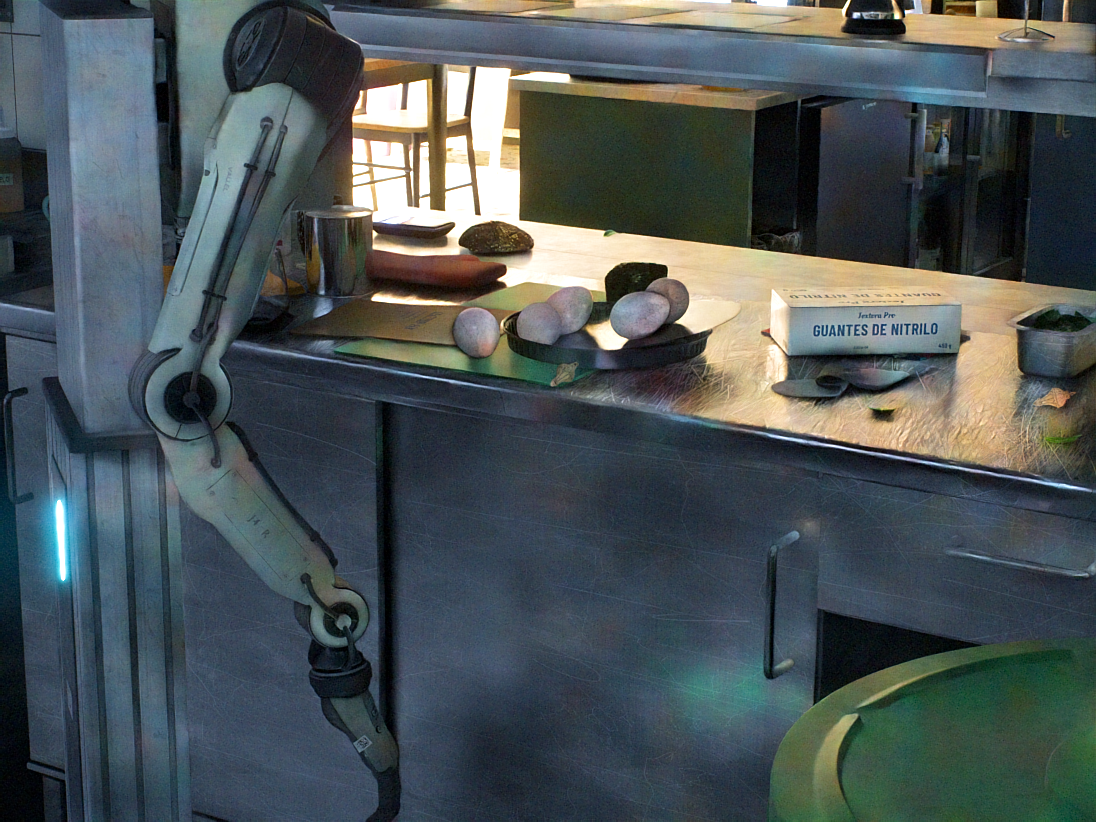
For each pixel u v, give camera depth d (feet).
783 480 8.434
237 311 7.085
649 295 9.176
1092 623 7.800
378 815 7.589
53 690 10.812
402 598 9.581
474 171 27.486
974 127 21.657
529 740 9.379
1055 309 9.432
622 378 9.007
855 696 6.180
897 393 8.810
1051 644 6.575
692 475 8.648
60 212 7.577
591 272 11.052
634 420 8.595
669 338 9.098
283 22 7.022
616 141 18.069
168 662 7.690
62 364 7.915
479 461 9.192
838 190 19.134
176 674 7.693
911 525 8.096
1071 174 15.551
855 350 9.397
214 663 10.179
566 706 9.233
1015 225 23.079
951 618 8.093
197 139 7.370
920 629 8.173
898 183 20.243
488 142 32.334
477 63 10.469
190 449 7.119
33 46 12.570
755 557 8.577
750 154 17.446
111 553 7.506
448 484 9.306
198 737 10.343
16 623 11.284
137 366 7.173
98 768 7.690
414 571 9.511
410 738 9.736
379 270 10.762
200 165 7.396
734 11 10.325
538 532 9.110
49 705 10.852
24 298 10.371
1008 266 23.075
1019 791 5.592
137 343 7.395
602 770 9.206
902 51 8.965
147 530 7.526
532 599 9.204
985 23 9.844
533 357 9.227
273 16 7.036
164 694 7.698
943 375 9.096
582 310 9.614
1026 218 23.252
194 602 10.161
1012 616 7.960
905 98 9.351
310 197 7.629
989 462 7.889
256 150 6.958
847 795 5.561
